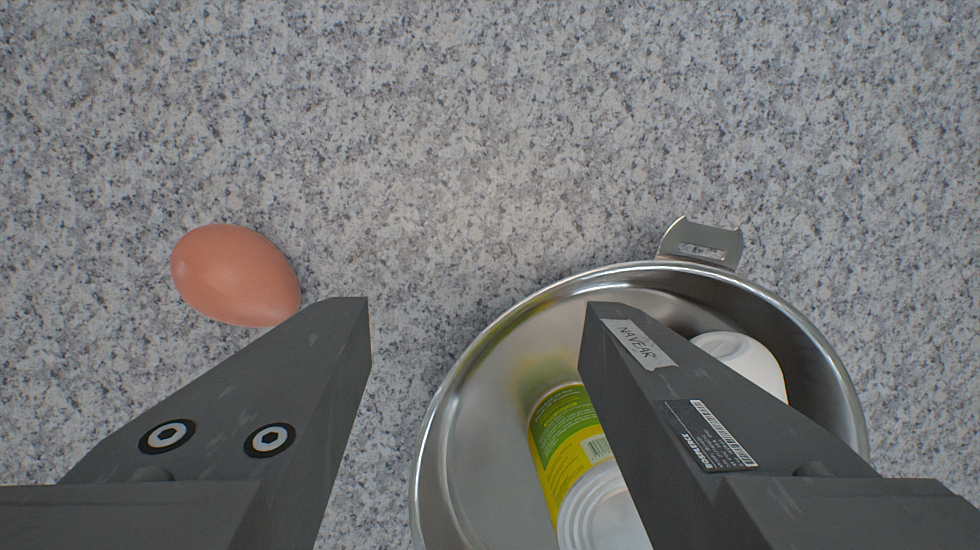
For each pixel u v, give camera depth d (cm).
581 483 21.4
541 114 29.9
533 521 32.4
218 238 24.7
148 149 28.7
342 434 10.2
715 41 30.0
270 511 6.3
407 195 30.0
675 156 30.7
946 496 6.2
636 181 30.7
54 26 27.6
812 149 31.2
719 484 7.0
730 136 30.8
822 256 32.1
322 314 11.7
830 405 28.7
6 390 29.9
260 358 9.7
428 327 31.0
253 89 28.7
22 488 5.7
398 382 31.4
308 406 8.3
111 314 29.7
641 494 9.1
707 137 30.7
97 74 28.0
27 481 30.6
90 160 28.6
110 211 29.0
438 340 31.2
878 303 32.8
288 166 29.3
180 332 30.1
